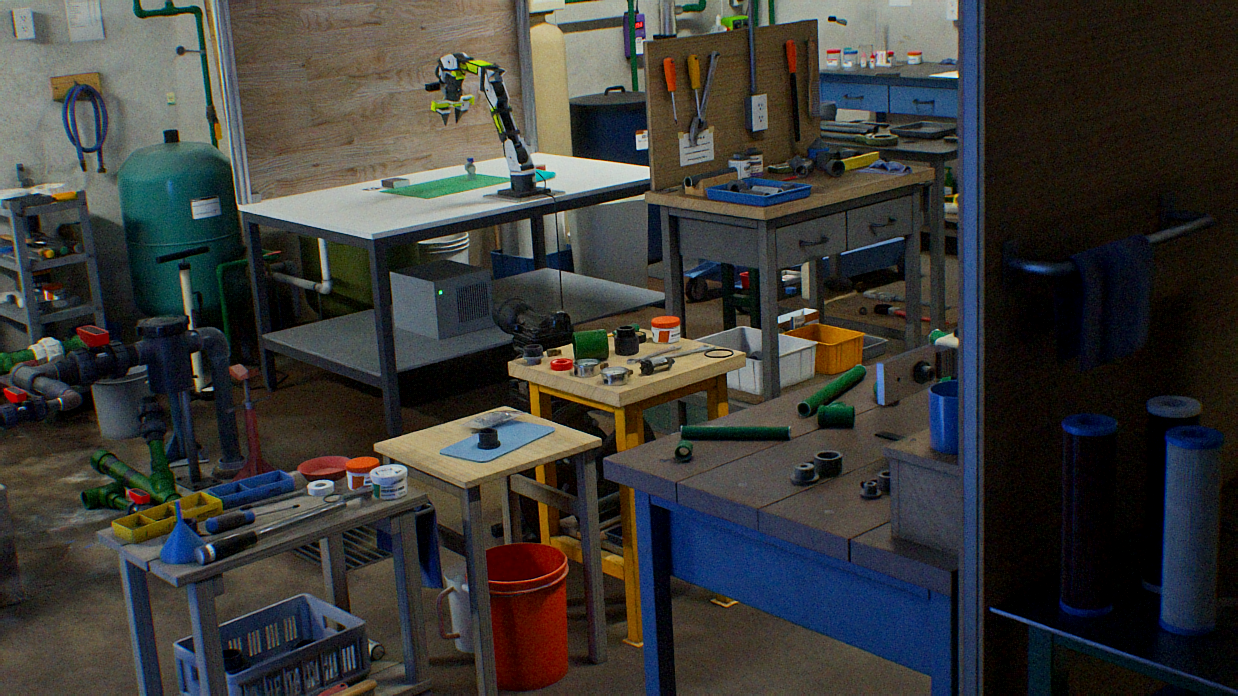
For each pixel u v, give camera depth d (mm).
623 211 6948
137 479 5022
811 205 4877
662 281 7628
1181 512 1923
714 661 3823
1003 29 1902
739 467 2533
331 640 3444
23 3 6209
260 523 3308
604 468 2615
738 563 2528
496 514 4828
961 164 1947
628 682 3745
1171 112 2180
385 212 5707
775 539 2401
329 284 6486
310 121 6180
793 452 2586
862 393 2865
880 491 2385
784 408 2808
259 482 3509
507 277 6846
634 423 3792
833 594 2383
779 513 2337
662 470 2540
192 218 6215
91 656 4043
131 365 5007
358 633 3491
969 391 2013
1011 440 2054
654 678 2701
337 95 6237
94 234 6550
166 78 6645
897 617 2295
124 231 6633
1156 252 2214
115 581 4499
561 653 3763
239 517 3287
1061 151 2023
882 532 2246
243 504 3417
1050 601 2072
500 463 3580
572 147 7972
